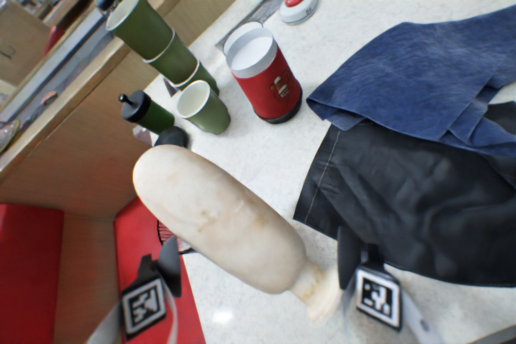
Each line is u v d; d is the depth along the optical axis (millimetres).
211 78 406
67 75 716
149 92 591
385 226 218
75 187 744
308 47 371
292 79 286
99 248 827
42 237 653
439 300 183
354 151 260
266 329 236
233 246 130
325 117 295
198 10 535
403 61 253
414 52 251
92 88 549
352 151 261
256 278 130
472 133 200
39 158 614
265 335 234
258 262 128
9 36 1194
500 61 220
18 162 594
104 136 659
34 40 1356
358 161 254
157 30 299
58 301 627
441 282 187
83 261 751
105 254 830
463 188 192
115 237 903
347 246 125
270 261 128
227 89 432
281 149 317
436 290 186
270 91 270
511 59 221
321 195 261
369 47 287
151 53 314
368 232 224
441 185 197
